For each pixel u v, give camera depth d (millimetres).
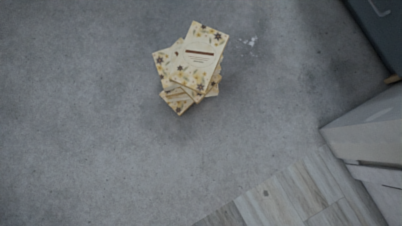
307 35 1155
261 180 1087
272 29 1157
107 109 1115
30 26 1152
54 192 1077
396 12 894
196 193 1080
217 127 1110
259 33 1155
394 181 847
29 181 1082
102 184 1082
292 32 1156
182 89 893
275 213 1074
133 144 1100
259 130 1109
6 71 1130
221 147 1101
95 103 1117
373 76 1137
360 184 1088
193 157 1096
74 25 1154
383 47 1015
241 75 1134
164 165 1092
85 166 1089
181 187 1082
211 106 1119
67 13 1159
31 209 1070
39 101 1117
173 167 1091
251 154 1098
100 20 1157
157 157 1095
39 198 1075
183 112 1088
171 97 999
